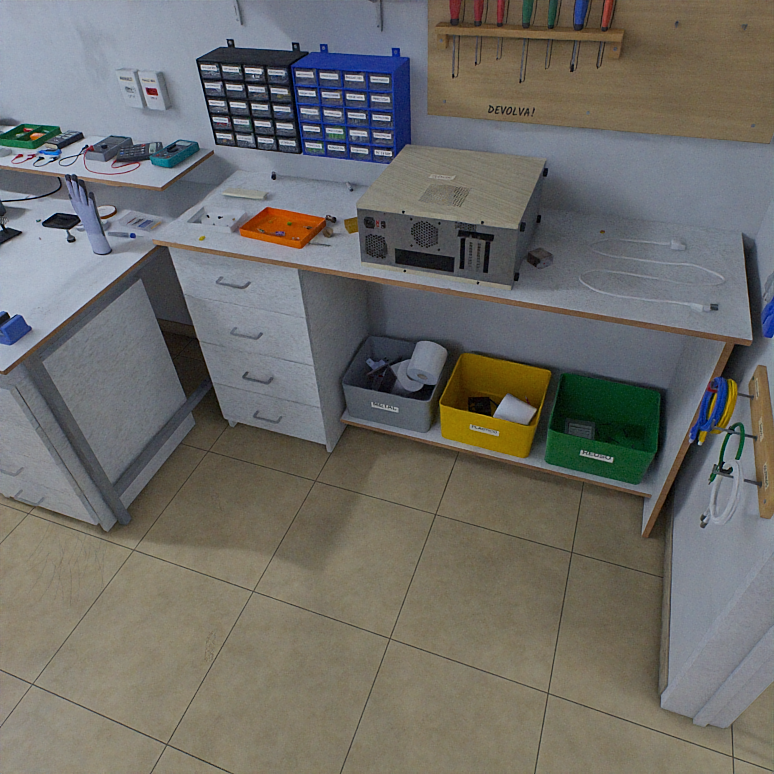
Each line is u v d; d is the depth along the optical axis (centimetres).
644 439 207.6
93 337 180.8
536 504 205.9
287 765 151.8
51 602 187.0
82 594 188.6
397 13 161.3
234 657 172.2
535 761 150.2
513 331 216.5
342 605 182.3
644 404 207.1
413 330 232.7
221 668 170.1
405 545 196.4
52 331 159.0
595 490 209.1
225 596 186.0
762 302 147.0
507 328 216.6
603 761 149.5
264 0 171.1
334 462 223.2
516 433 197.6
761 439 120.2
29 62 213.2
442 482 214.4
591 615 176.7
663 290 148.4
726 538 134.5
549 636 172.8
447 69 163.3
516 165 162.2
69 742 157.8
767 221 158.7
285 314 184.0
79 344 176.3
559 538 195.9
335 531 201.4
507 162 163.9
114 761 154.1
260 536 201.2
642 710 157.6
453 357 234.6
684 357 189.3
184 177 222.7
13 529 207.5
